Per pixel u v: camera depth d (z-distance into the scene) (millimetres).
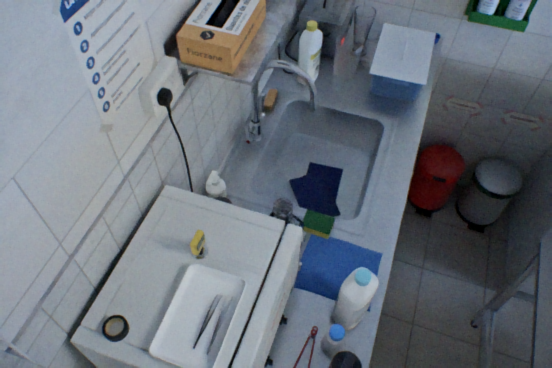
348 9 1861
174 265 1019
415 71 1734
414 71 1734
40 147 734
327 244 1424
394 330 2184
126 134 967
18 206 724
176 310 956
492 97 2175
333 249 1415
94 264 976
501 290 1927
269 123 1717
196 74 1202
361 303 1121
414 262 2391
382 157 1628
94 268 981
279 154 1850
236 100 1562
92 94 820
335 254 1405
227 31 990
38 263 811
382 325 2198
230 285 989
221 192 1435
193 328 935
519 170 2455
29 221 758
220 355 908
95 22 773
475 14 1817
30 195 743
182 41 987
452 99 2256
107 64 835
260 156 1625
